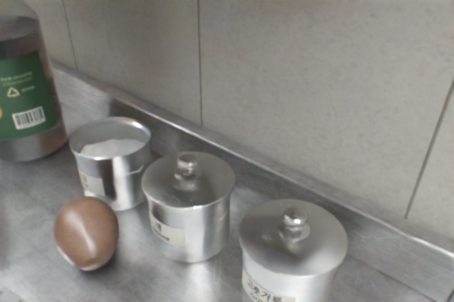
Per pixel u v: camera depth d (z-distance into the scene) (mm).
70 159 548
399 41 319
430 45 306
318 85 381
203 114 500
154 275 399
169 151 541
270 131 444
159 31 482
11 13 686
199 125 514
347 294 386
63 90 647
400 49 321
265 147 460
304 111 404
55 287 386
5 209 469
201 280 396
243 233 340
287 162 449
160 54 499
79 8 560
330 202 407
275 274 311
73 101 643
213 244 408
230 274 402
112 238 389
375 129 365
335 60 359
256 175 456
